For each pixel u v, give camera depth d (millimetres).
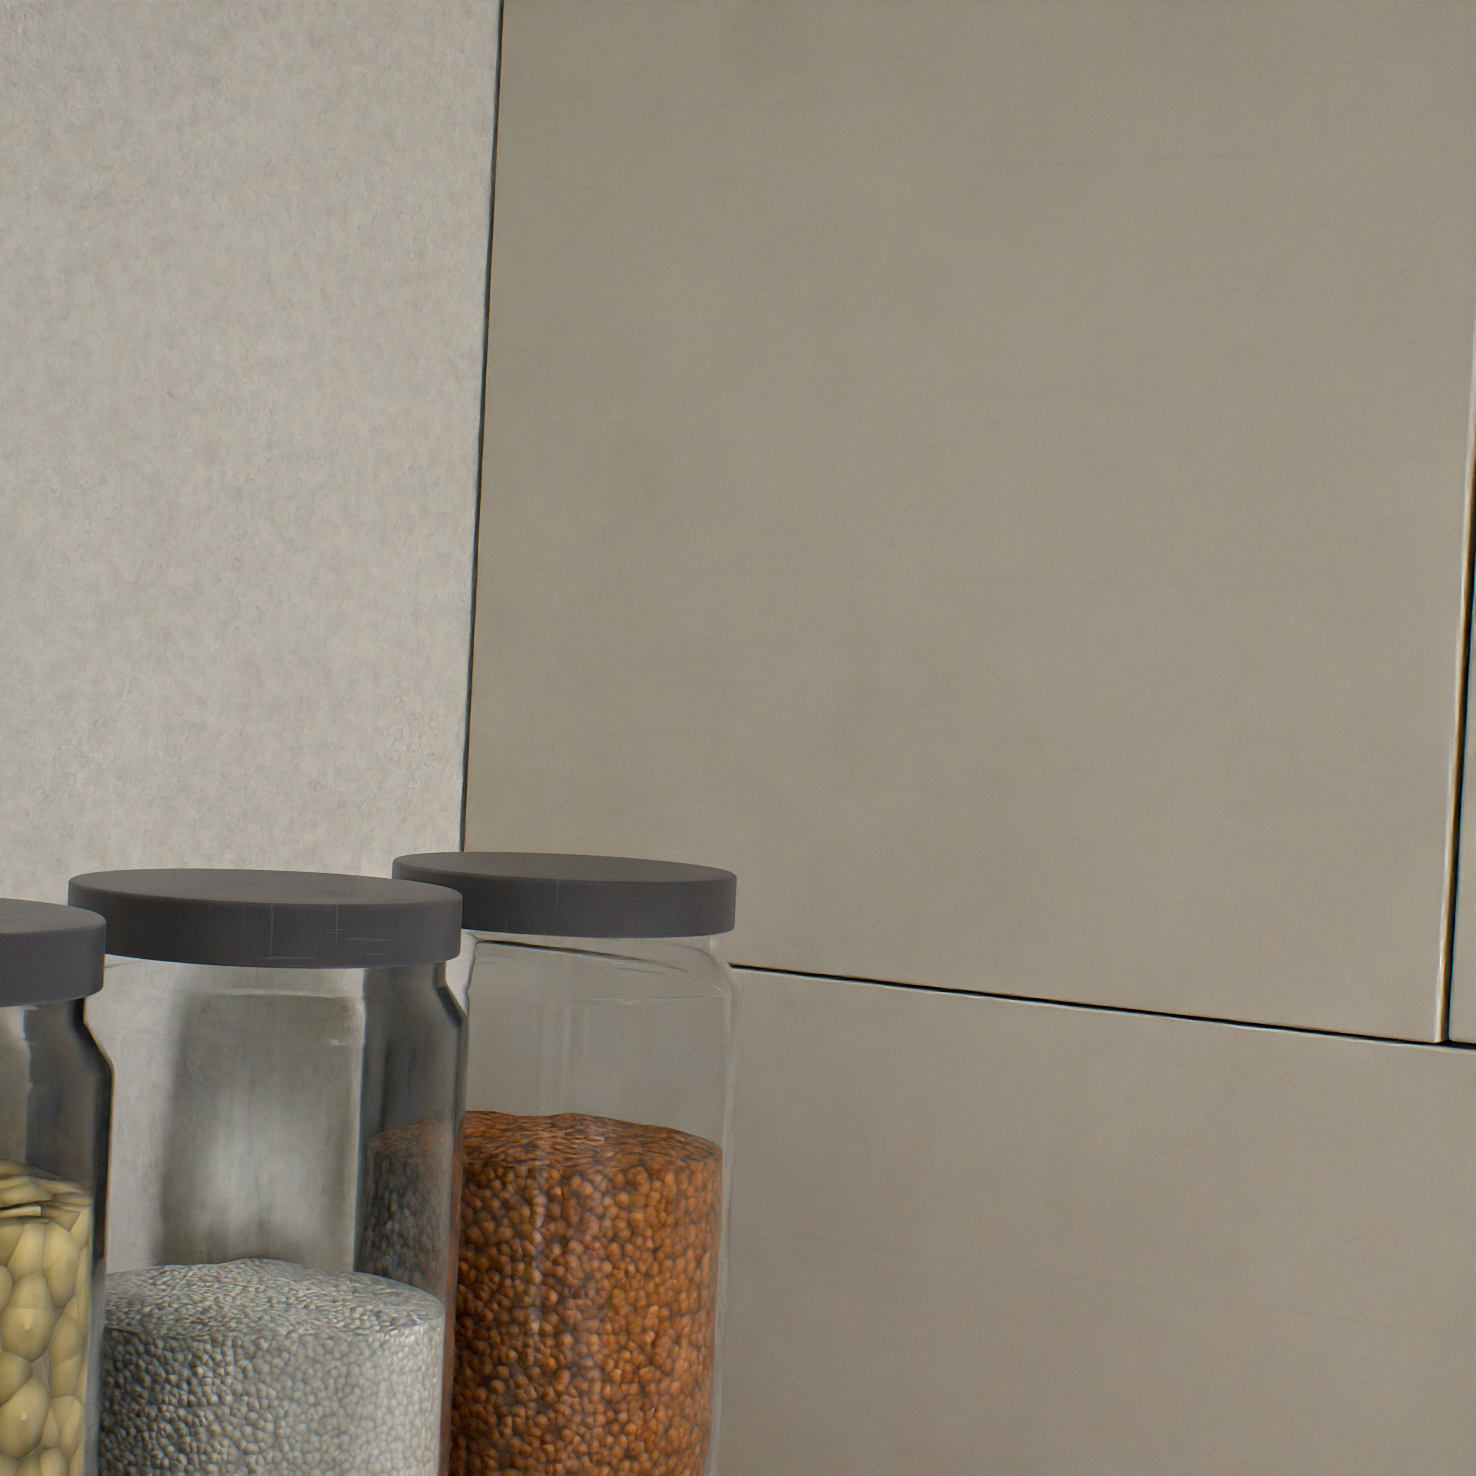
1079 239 906
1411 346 857
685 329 972
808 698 951
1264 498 878
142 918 720
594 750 989
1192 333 889
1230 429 883
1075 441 907
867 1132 941
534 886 817
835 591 946
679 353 973
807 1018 951
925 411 931
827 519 948
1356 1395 865
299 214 934
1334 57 868
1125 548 899
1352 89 865
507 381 1005
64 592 862
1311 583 872
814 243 950
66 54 851
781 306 955
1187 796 890
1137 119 897
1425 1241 856
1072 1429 908
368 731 974
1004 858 919
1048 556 911
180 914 716
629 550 983
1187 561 890
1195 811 889
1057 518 910
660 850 977
